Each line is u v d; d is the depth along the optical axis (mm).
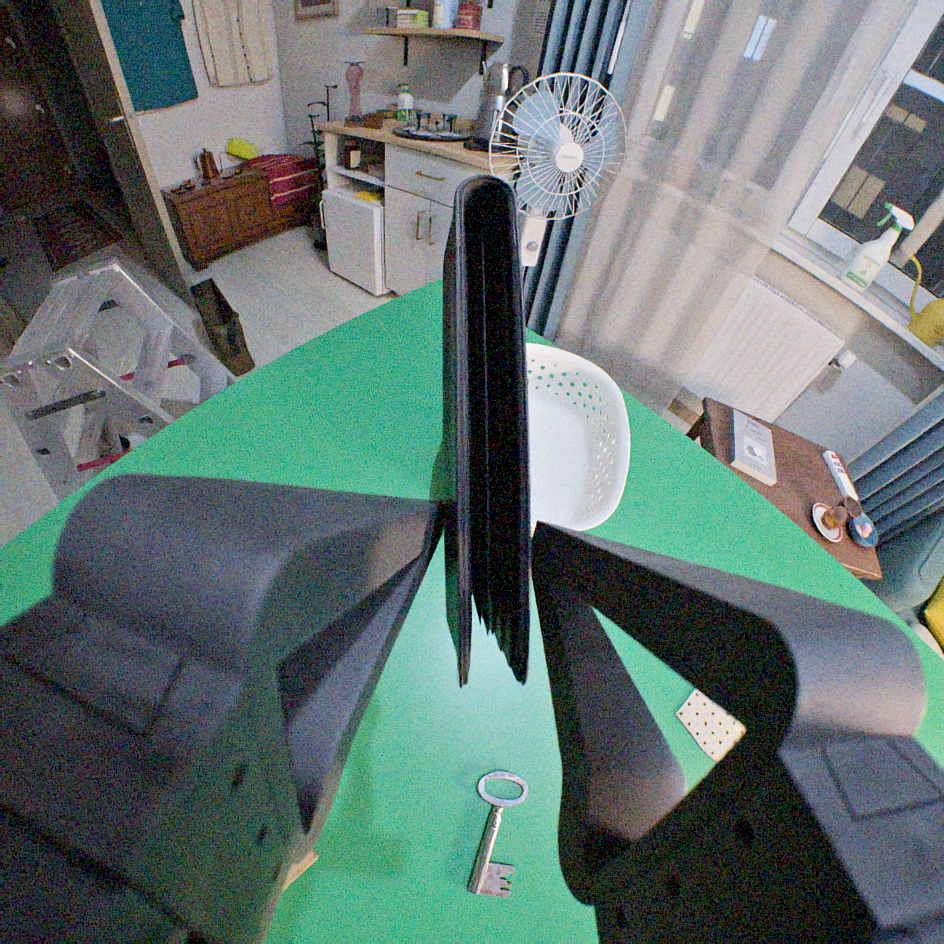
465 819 303
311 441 536
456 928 239
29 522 1031
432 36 1180
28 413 584
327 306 1910
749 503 570
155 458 484
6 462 1142
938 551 709
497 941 234
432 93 1438
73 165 3229
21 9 1775
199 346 1060
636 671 406
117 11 986
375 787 312
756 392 1325
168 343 905
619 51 718
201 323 1755
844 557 707
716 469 603
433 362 657
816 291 1020
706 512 549
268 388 584
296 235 2404
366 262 1825
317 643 57
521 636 72
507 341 81
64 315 620
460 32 1015
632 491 553
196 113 1663
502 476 91
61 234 2431
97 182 3410
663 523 528
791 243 1016
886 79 542
